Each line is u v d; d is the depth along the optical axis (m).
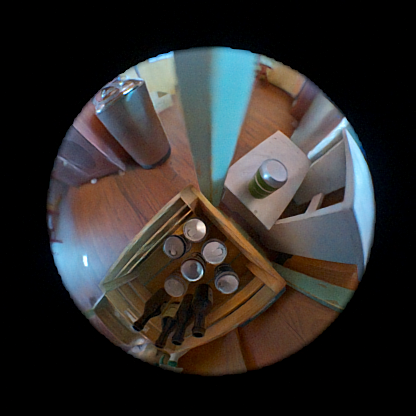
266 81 0.810
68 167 0.286
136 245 0.214
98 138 0.290
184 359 0.179
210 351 0.194
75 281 0.411
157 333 0.186
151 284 0.357
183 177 0.592
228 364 0.106
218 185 0.231
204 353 0.190
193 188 0.220
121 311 0.167
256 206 0.309
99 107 0.128
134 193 0.576
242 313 0.192
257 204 0.310
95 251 0.501
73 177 0.415
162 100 0.626
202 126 0.083
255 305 0.190
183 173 0.596
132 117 0.253
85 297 0.391
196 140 0.111
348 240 0.088
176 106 0.736
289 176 0.330
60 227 0.508
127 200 0.569
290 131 0.696
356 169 0.065
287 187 0.322
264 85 0.958
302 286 0.196
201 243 0.391
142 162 0.521
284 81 0.716
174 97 0.784
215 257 0.269
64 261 0.434
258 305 0.183
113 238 0.525
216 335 0.161
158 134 0.428
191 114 0.077
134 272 0.340
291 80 0.600
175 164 0.607
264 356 0.094
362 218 0.051
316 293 0.138
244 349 0.158
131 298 0.243
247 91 0.055
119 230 0.535
